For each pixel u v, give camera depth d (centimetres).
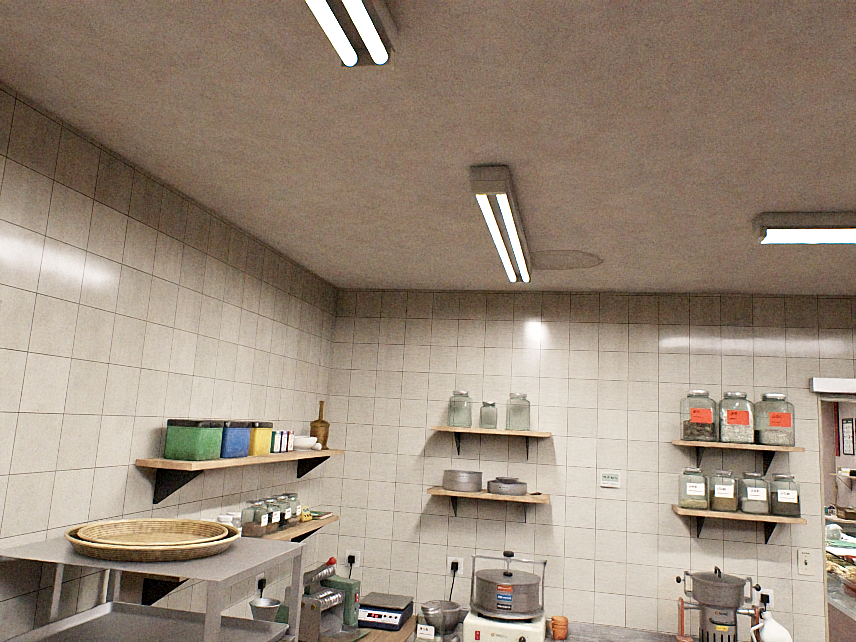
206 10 124.5
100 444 194.0
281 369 313.7
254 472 289.2
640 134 165.7
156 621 185.8
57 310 176.6
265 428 262.6
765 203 208.8
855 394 322.3
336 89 151.8
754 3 113.5
